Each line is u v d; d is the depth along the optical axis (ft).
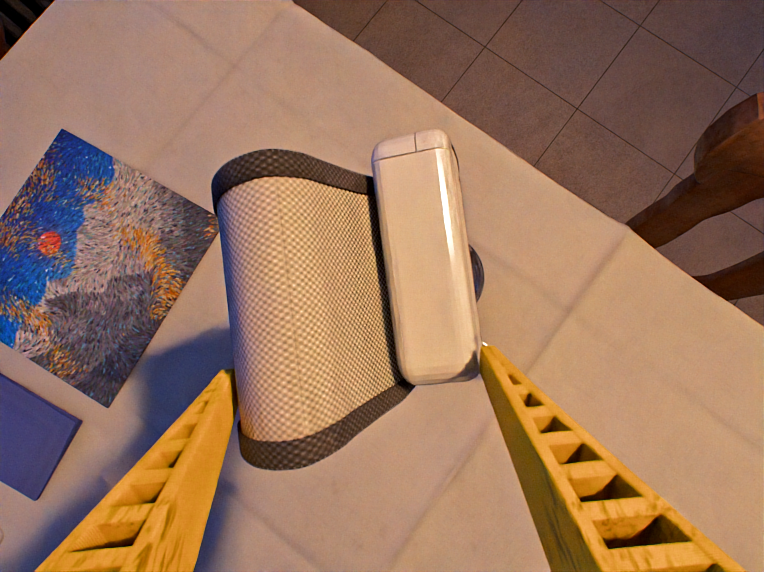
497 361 0.358
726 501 1.239
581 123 3.981
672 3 4.113
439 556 1.238
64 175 1.407
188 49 1.467
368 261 0.413
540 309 1.321
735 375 1.283
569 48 4.080
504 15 4.141
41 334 1.341
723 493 1.242
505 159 1.388
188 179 1.406
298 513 1.264
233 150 1.415
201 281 1.361
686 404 1.277
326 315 0.336
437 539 1.244
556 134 3.973
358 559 1.243
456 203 0.402
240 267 0.323
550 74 4.051
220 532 1.262
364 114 1.419
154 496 0.268
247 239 0.318
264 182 0.316
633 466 1.257
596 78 4.034
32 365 1.339
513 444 0.308
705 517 1.235
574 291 1.324
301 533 1.257
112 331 1.337
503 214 1.363
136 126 1.434
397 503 1.260
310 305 0.322
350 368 0.358
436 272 0.392
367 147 1.404
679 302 1.314
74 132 1.438
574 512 0.221
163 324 1.346
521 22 4.127
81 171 1.408
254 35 1.468
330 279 0.350
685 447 1.261
